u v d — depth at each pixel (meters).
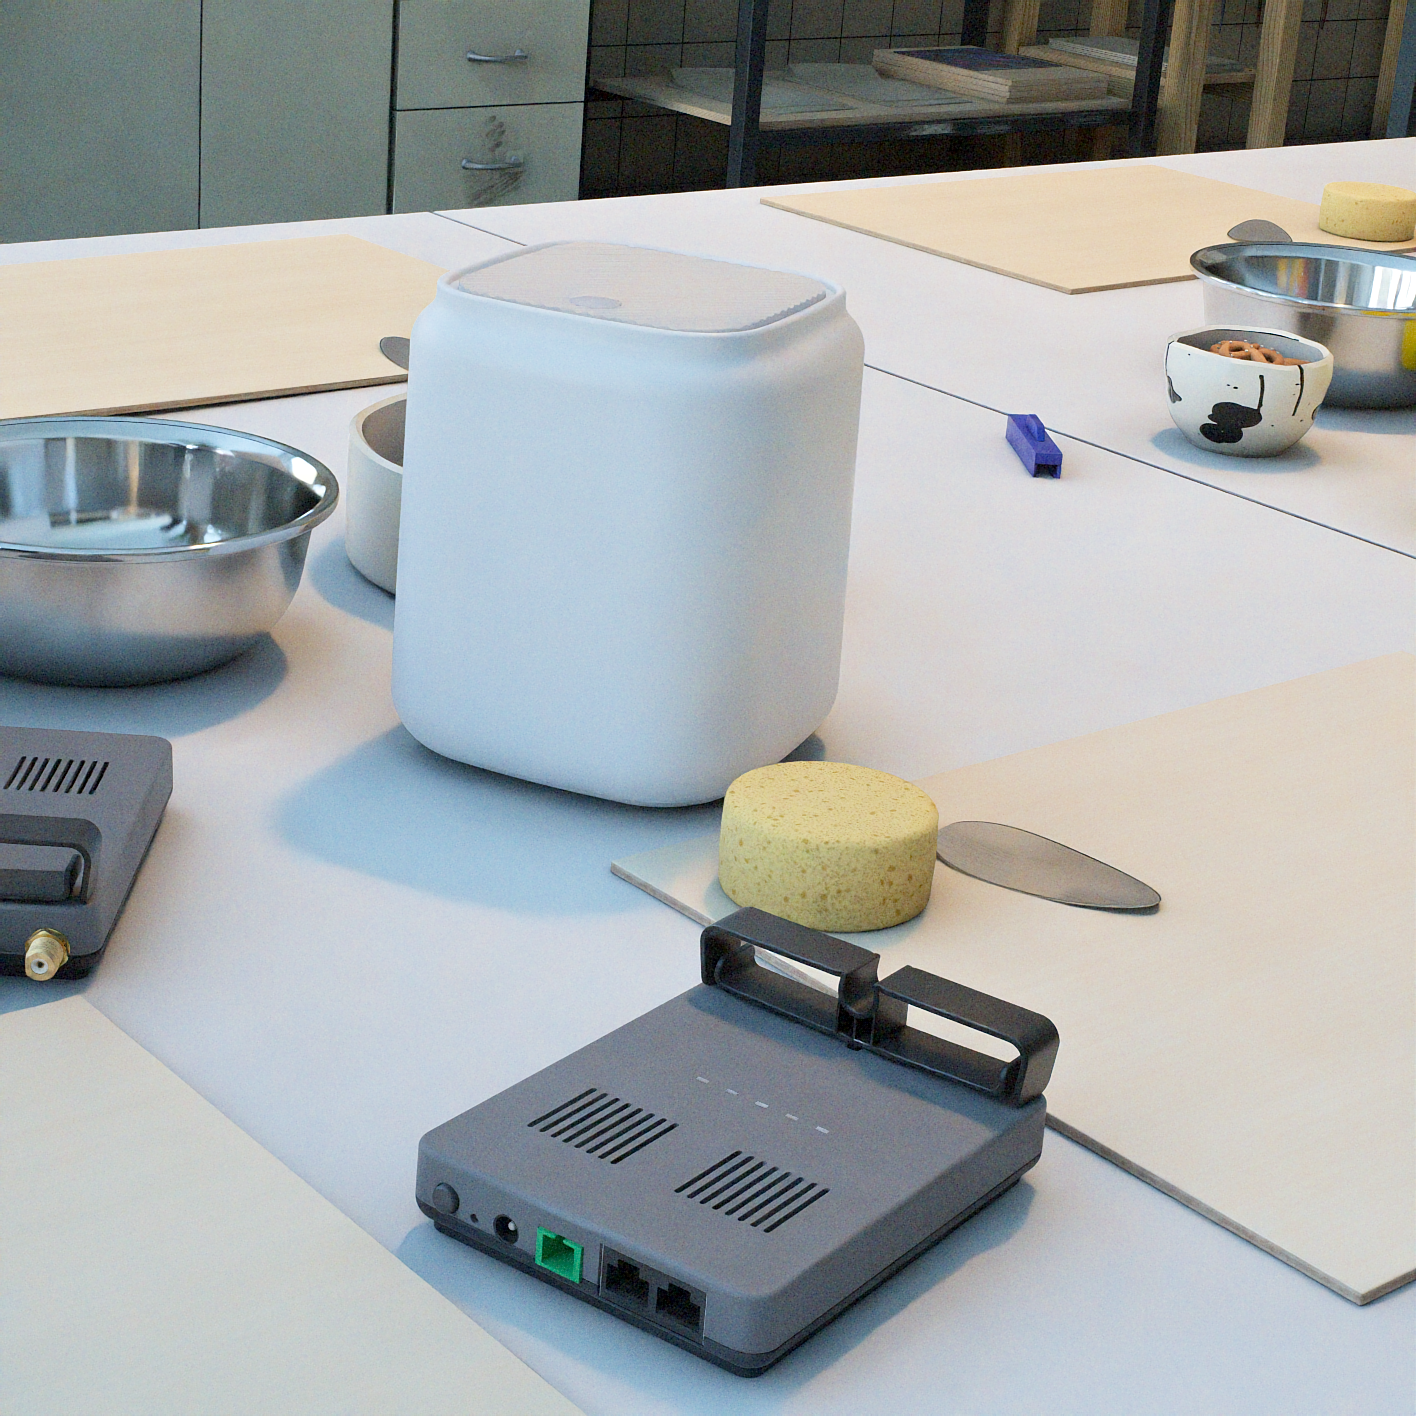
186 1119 0.708
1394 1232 0.700
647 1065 0.710
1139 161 2.206
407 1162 0.704
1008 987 0.813
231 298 1.535
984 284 1.734
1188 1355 0.650
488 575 0.902
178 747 0.946
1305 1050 0.790
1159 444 1.408
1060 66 6.130
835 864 0.829
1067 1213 0.705
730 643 0.894
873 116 5.622
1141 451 1.393
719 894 0.858
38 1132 0.697
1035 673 1.078
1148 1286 0.676
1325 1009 0.815
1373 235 1.939
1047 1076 0.709
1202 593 1.186
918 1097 0.705
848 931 0.838
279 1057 0.750
